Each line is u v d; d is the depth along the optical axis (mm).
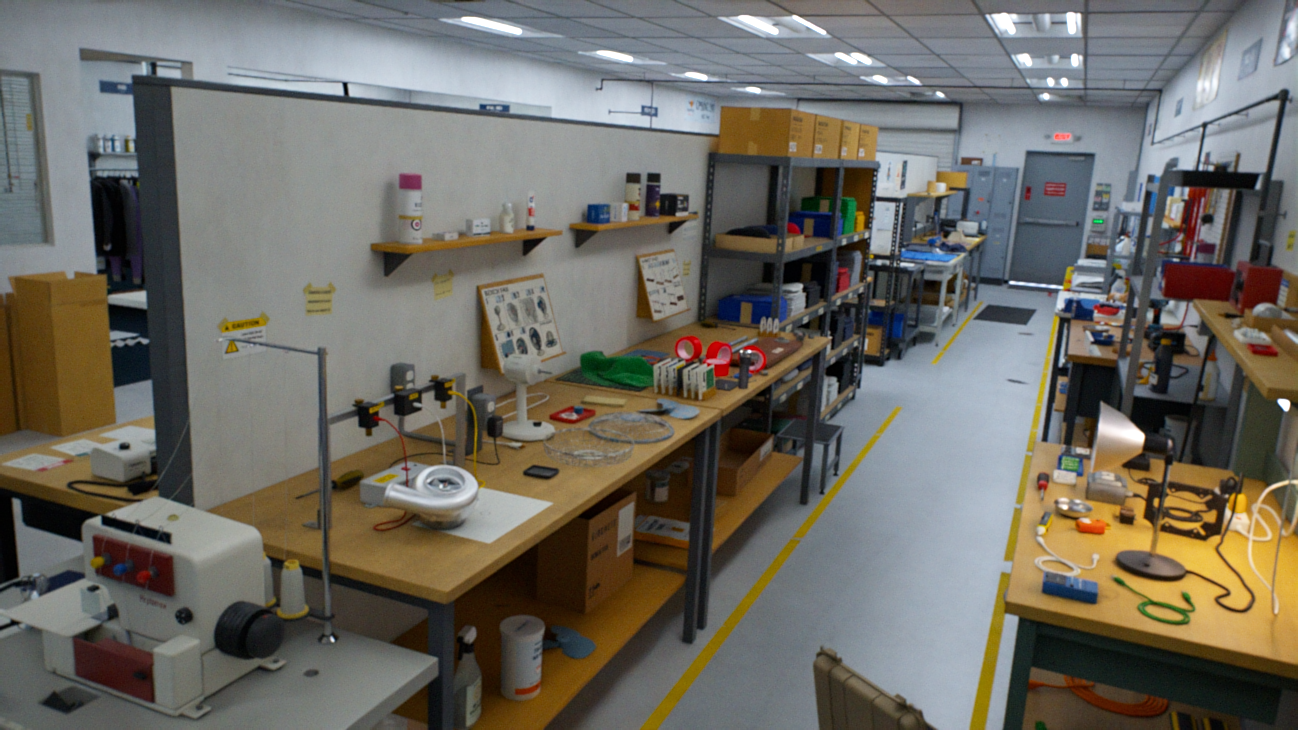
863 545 4643
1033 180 15065
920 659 3608
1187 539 2528
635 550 3832
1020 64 9330
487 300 3306
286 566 1993
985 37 7335
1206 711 2992
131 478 2487
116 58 7217
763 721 3161
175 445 2237
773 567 4341
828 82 12475
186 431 2259
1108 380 4899
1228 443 3850
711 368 3678
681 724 3121
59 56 6066
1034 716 2912
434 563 2106
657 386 3661
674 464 4840
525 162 3464
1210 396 3922
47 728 1705
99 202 9076
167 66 12724
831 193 7284
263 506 2377
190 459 2281
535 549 3793
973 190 14878
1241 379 3792
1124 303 6323
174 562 1760
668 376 3608
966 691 3406
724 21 7129
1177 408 4796
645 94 13993
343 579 2138
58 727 1709
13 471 2530
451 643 2077
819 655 2820
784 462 5027
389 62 8861
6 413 5613
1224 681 2066
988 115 15016
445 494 2251
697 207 5089
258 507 2369
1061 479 2930
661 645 3610
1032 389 8103
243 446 2426
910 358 9125
